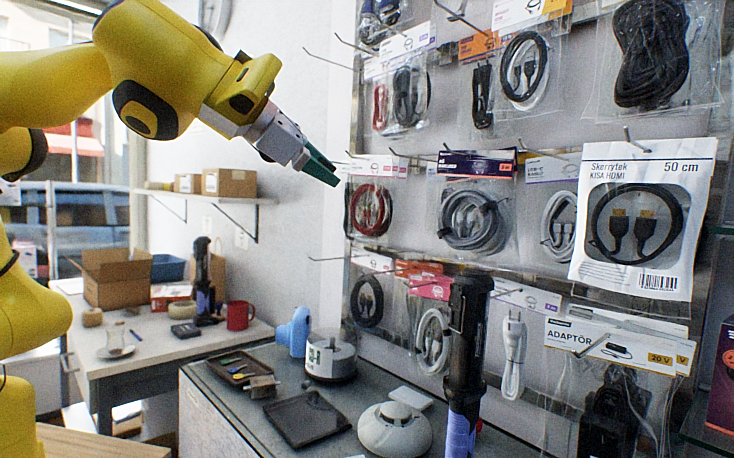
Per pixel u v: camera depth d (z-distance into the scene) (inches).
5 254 26.19
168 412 66.38
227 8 66.70
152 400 65.62
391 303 40.15
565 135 27.09
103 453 33.25
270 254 60.03
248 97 16.31
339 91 45.11
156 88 17.20
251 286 65.18
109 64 17.38
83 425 75.36
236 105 16.96
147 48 15.87
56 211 201.55
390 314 40.32
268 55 16.77
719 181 20.45
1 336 24.74
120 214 220.99
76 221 206.40
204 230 79.80
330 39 47.22
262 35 59.39
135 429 72.86
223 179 55.30
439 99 34.81
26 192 195.09
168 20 16.12
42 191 199.43
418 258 36.18
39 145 27.01
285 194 56.16
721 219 20.52
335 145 46.02
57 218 201.22
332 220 46.97
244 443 27.77
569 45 26.69
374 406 29.37
